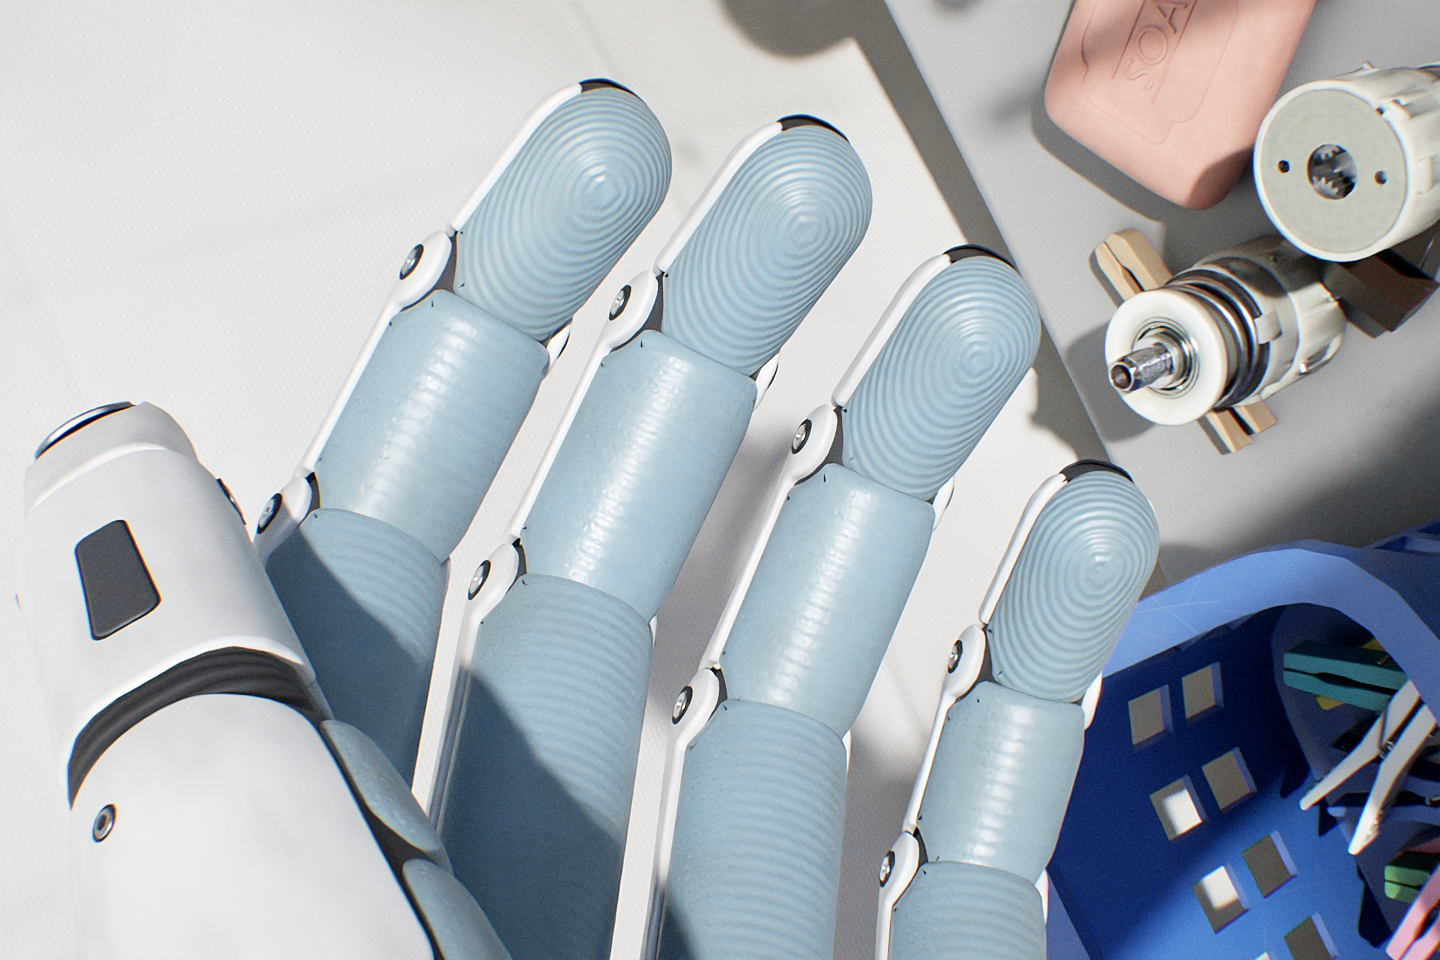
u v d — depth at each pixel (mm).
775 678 186
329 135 580
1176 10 524
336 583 168
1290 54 521
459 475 176
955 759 182
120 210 538
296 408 542
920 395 181
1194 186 541
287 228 563
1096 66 548
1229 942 554
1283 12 508
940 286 179
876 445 185
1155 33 531
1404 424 543
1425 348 531
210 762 117
